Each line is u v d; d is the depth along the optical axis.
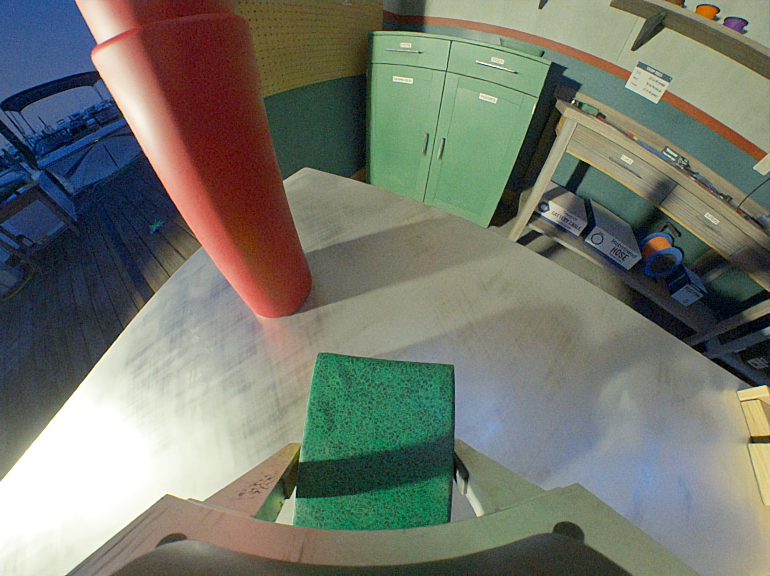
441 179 1.157
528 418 0.122
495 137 0.850
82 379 0.598
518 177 1.358
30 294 0.791
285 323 0.153
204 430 0.103
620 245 0.849
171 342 0.133
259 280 0.118
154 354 0.125
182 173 0.059
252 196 0.084
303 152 0.949
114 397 0.098
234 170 0.071
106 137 1.880
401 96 0.896
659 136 0.639
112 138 1.993
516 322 0.163
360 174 1.469
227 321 0.149
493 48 0.568
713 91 0.372
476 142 0.913
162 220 1.320
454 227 0.219
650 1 0.281
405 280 0.179
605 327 0.162
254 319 0.152
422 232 0.212
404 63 0.759
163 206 1.431
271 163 0.088
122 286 0.950
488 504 0.054
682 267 0.795
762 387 0.085
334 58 0.732
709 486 0.068
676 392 0.119
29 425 0.393
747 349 0.605
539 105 0.946
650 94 0.555
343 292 0.170
